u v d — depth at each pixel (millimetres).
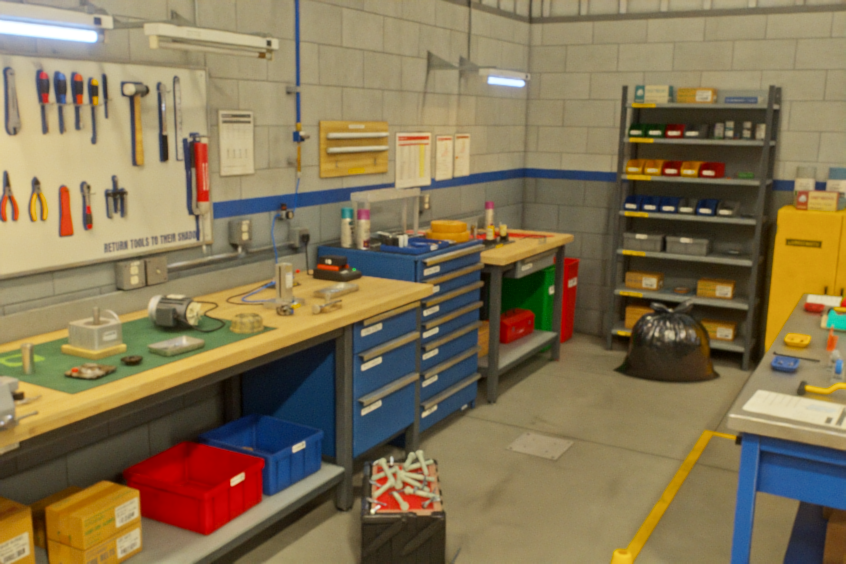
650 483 3973
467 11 5611
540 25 6496
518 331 5682
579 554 3313
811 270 5445
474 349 4746
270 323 3196
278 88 4022
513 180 6593
